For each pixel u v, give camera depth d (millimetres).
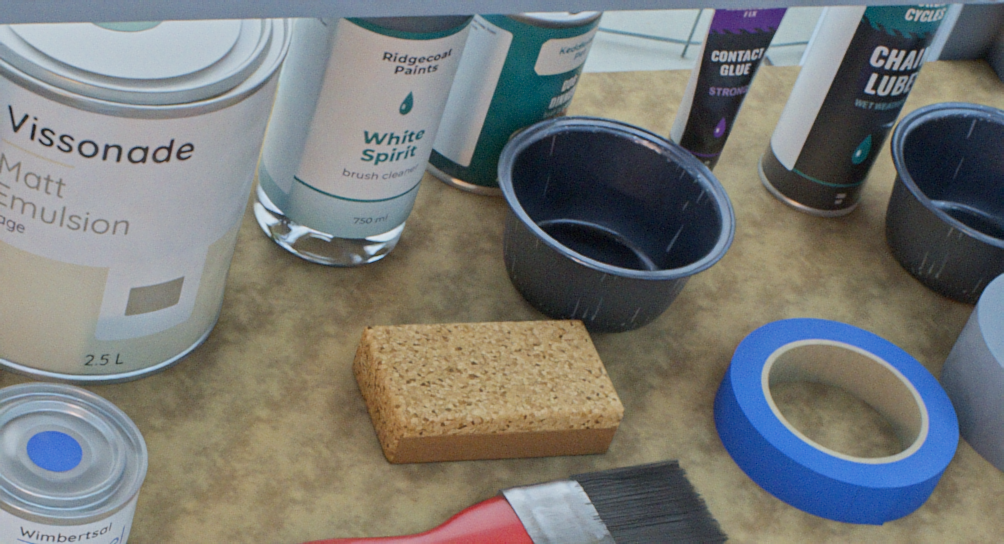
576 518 1125
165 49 1059
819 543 1173
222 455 1128
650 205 1276
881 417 1242
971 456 1237
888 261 1328
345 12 740
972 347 1234
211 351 1171
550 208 1283
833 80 1287
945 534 1195
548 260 1207
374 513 1124
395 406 1132
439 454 1148
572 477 1167
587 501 1134
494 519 1117
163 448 1123
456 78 1253
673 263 1269
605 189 1281
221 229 1113
